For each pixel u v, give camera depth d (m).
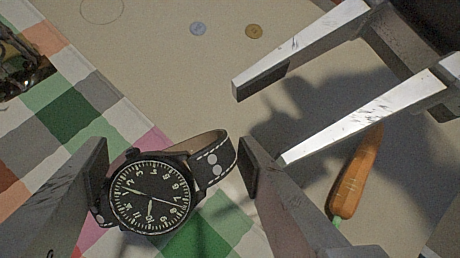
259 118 0.358
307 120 0.362
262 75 0.138
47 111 0.337
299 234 0.079
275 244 0.098
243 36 0.401
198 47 0.388
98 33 0.383
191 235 0.302
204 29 0.397
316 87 0.381
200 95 0.363
